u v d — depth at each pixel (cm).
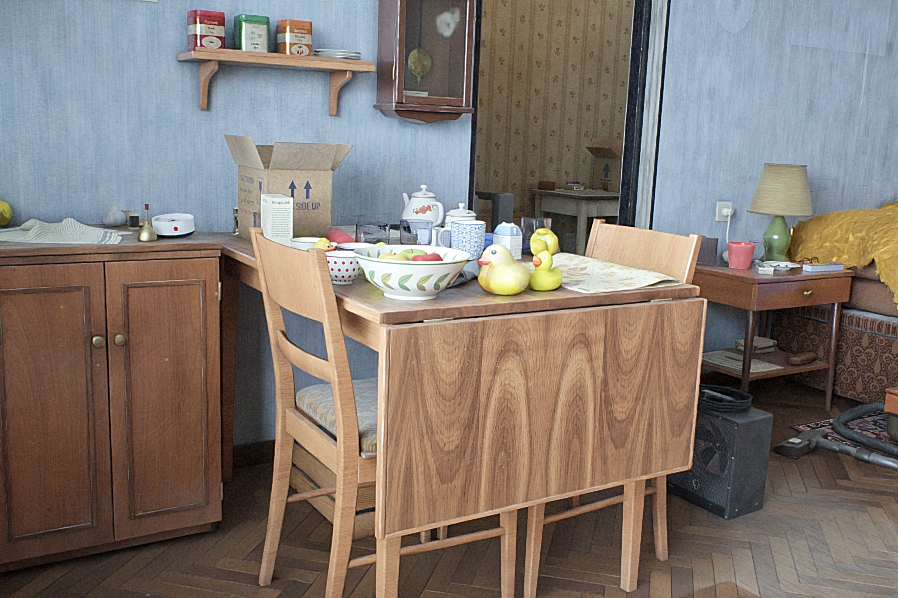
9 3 223.4
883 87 414.4
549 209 520.0
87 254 200.1
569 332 175.3
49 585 204.0
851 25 394.5
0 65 224.9
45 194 235.7
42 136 232.8
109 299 204.4
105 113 239.8
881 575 224.2
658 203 352.6
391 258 167.0
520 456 174.4
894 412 315.5
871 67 407.1
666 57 341.0
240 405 275.4
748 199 379.8
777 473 290.7
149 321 210.1
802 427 336.7
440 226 272.9
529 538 200.2
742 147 372.0
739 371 338.9
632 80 354.7
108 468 211.3
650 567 223.5
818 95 391.3
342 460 171.9
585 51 534.5
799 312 380.9
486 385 166.9
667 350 190.7
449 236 241.9
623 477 190.7
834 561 231.0
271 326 196.6
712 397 260.1
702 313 194.4
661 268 222.8
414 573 215.8
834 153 404.3
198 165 255.3
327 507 242.0
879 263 341.2
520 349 169.6
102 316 204.3
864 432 334.1
